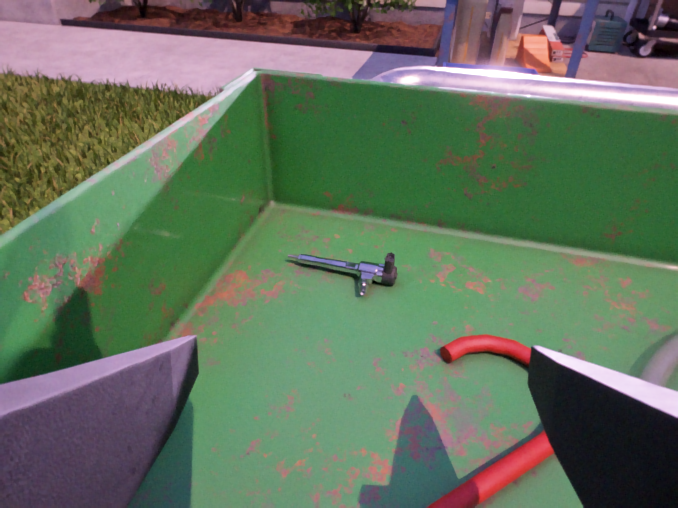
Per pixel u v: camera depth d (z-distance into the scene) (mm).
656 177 193
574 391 87
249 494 127
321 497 126
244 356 166
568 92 238
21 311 108
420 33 3397
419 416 147
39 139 1689
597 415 81
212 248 195
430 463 135
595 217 210
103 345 138
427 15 3603
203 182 179
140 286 151
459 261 214
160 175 151
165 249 161
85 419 74
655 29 2986
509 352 165
